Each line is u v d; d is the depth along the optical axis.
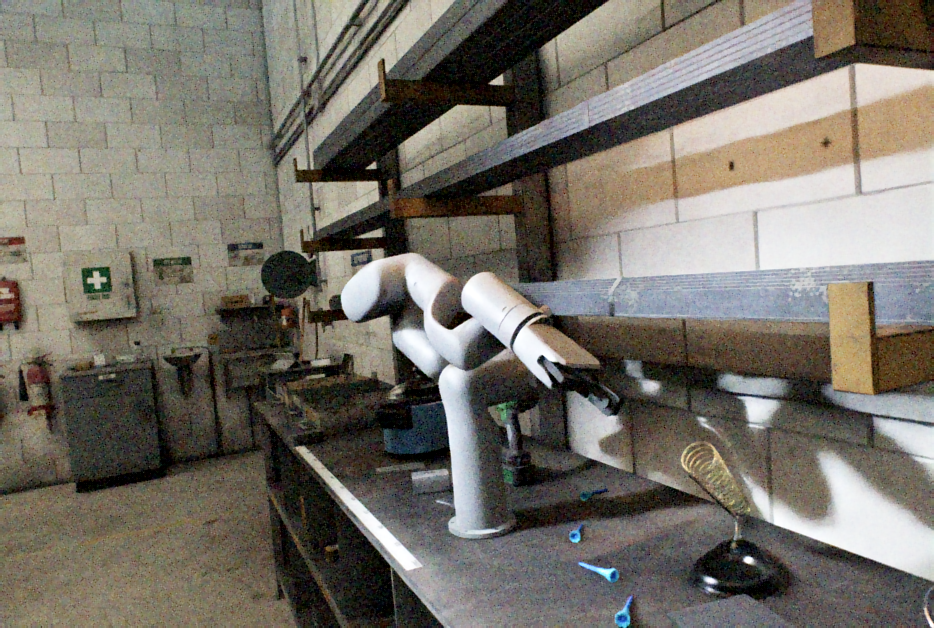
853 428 1.074
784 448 1.203
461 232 2.399
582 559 1.044
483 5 1.327
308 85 4.134
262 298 5.776
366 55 3.203
